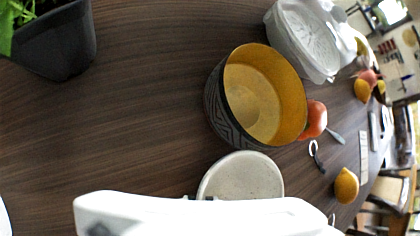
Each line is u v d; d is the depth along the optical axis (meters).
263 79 0.303
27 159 0.145
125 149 0.211
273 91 0.304
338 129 0.408
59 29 0.099
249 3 0.366
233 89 0.288
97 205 0.080
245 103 0.292
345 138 0.419
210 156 0.253
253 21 0.353
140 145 0.219
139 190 0.207
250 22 0.348
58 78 0.171
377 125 0.616
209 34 0.297
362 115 0.519
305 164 0.326
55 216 0.147
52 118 0.174
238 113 0.283
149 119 0.230
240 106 0.287
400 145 3.315
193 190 0.234
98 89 0.209
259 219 0.108
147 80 0.239
